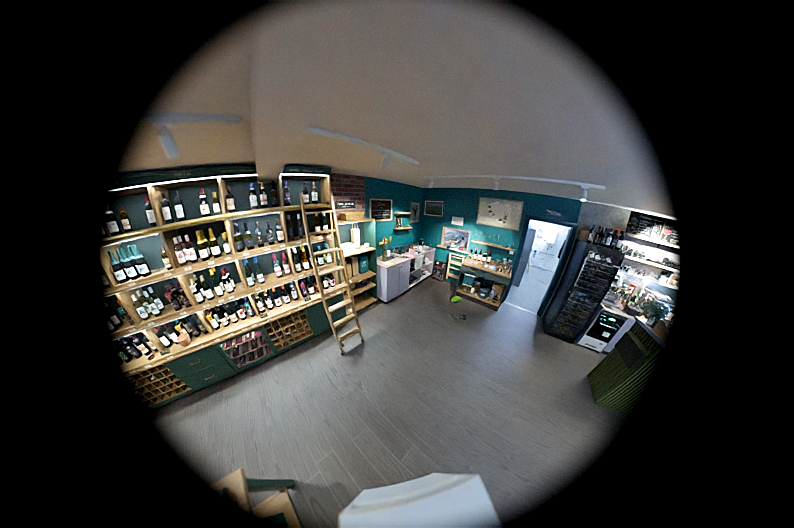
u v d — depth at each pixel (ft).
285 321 5.501
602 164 1.567
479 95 1.304
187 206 2.730
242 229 4.418
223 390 3.251
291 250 6.214
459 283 11.053
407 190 11.003
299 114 1.275
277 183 4.648
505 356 5.601
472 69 0.919
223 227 3.855
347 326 8.009
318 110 1.275
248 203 4.333
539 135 1.730
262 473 1.554
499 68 0.803
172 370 2.072
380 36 0.473
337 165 5.387
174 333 2.448
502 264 8.913
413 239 13.368
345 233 8.189
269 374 4.551
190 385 2.477
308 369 5.209
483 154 3.399
